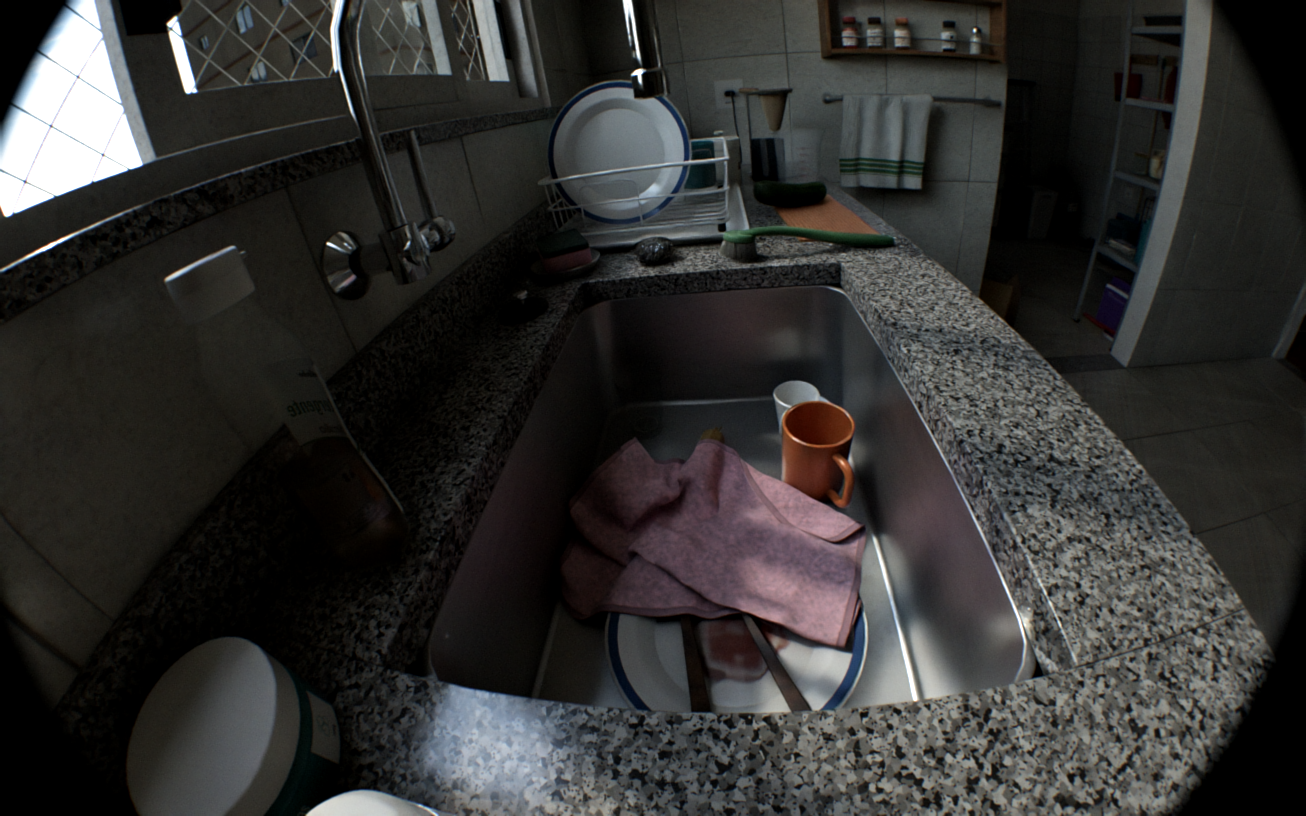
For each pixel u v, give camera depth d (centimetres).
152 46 16.0
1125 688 11.8
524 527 38.4
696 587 39.5
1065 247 270.1
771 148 98.1
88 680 10.4
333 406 21.5
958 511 26.9
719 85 117.9
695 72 117.1
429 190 35.1
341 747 15.4
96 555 13.4
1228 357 133.9
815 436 53.0
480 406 38.4
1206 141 90.4
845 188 131.0
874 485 45.8
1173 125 101.2
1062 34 230.3
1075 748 10.9
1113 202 242.1
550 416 46.6
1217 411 113.6
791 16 104.3
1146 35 101.2
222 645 14.8
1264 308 115.5
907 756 13.1
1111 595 15.4
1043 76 253.8
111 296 15.3
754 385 66.6
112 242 14.0
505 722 16.7
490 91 70.2
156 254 17.9
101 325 14.8
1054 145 282.4
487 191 59.7
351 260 32.5
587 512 50.1
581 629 40.9
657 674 34.8
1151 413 124.3
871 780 12.7
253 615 20.9
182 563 17.1
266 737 11.5
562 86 92.9
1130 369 147.6
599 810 13.4
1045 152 287.7
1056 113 267.3
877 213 133.9
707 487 51.3
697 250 64.6
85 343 13.9
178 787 9.0
